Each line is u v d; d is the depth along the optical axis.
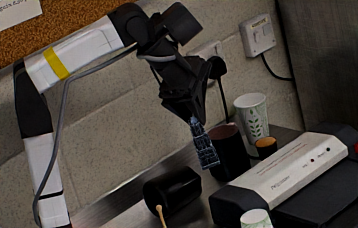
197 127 1.867
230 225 1.962
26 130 1.708
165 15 1.746
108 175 2.126
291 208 1.932
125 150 2.146
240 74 2.348
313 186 1.993
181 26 1.743
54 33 1.941
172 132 2.233
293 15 2.327
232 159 2.140
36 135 1.718
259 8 2.349
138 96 2.143
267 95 2.427
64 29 1.956
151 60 1.742
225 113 2.279
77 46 1.700
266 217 1.772
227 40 2.296
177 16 1.742
